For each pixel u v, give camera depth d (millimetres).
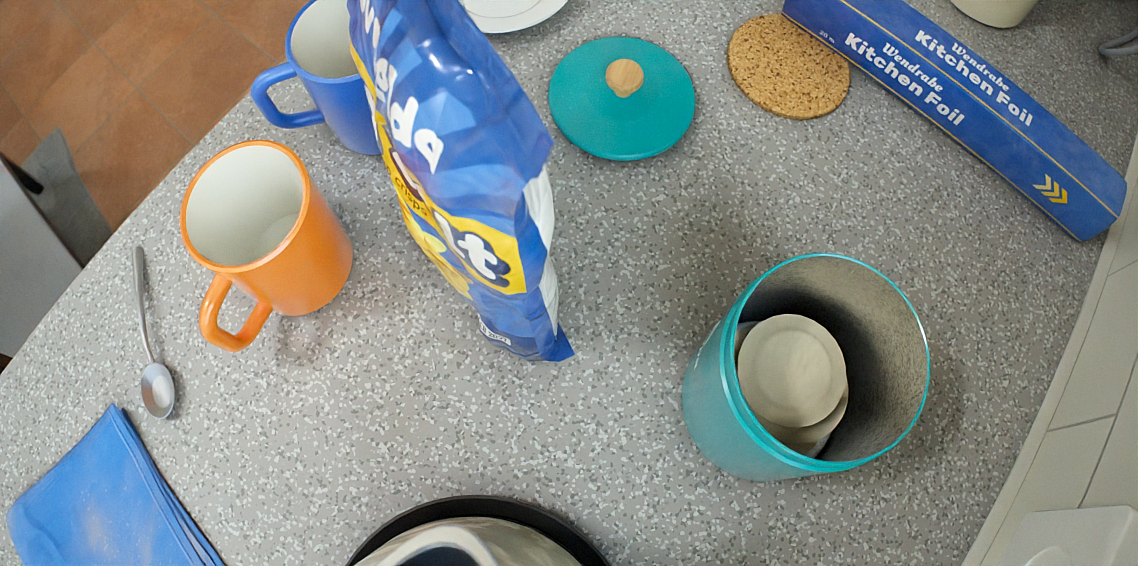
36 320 1097
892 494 393
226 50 1583
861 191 463
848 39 476
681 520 387
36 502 358
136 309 419
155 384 400
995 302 438
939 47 448
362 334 419
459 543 184
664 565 378
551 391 411
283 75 390
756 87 482
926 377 292
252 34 1600
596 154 454
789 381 358
